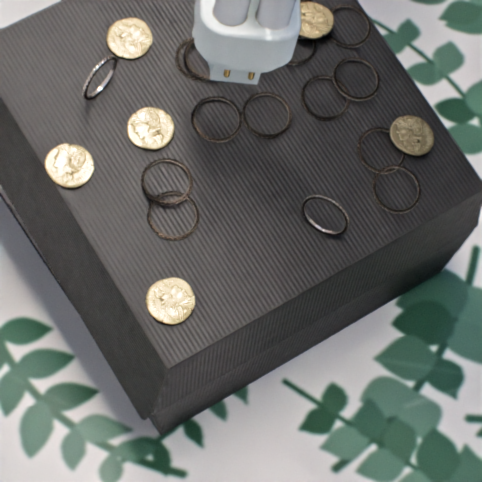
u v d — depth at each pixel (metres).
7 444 0.593
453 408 0.606
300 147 0.562
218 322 0.533
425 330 0.625
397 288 0.618
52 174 0.540
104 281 0.539
